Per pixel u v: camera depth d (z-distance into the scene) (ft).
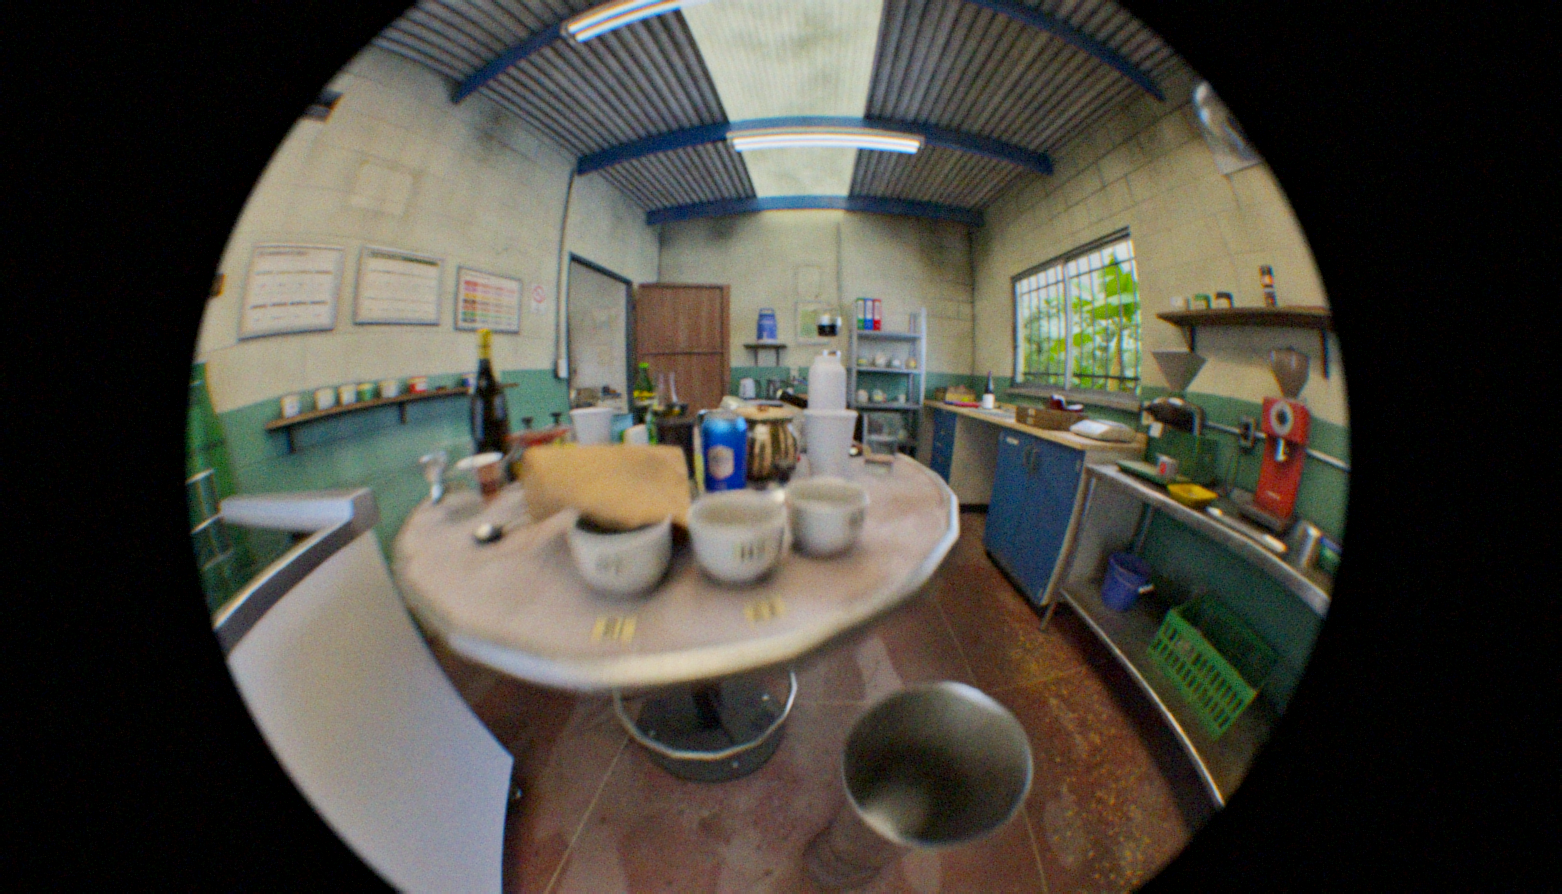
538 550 0.998
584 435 2.011
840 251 9.658
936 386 10.316
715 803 1.860
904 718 1.095
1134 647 1.904
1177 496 1.628
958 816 0.660
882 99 3.734
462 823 0.560
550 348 5.976
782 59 2.876
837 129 4.454
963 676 3.166
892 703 1.096
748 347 10.597
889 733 1.077
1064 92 1.747
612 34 1.810
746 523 1.064
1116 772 1.021
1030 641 3.450
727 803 1.869
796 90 3.741
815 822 1.664
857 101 3.925
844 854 0.868
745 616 0.762
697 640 0.673
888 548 1.086
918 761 1.063
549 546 1.035
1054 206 4.372
